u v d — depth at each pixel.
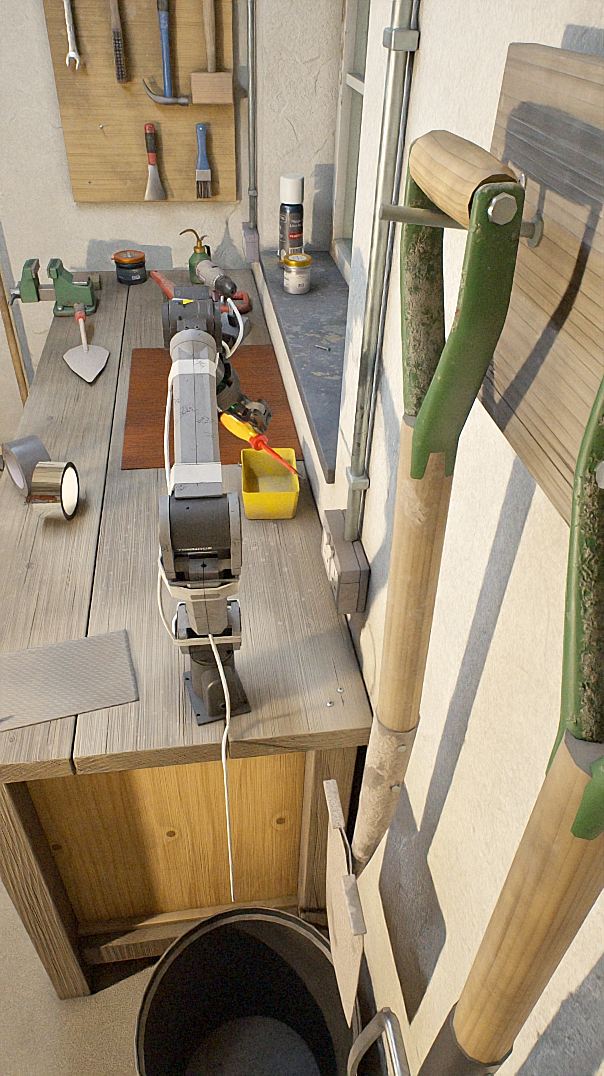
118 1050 1.462
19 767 0.965
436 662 0.733
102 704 1.037
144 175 2.336
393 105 0.698
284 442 1.622
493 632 0.579
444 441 0.447
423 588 0.529
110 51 2.117
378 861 1.078
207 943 1.284
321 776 1.129
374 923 1.140
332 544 1.049
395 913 0.989
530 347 0.408
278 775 1.213
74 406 1.729
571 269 0.359
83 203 2.394
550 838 0.291
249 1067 1.439
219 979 1.380
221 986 1.400
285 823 1.314
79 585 1.235
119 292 2.333
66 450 1.573
